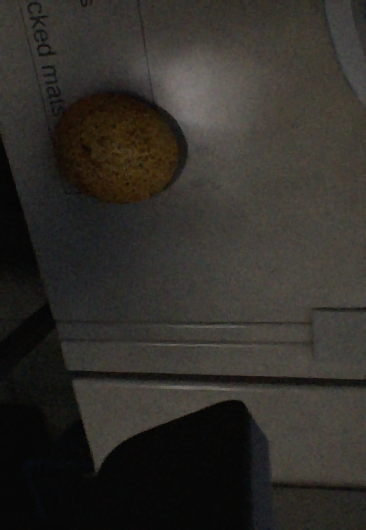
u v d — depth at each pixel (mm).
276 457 418
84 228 362
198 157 322
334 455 405
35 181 353
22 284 1600
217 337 379
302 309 354
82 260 374
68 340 411
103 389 425
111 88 314
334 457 405
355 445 396
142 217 348
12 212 1127
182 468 61
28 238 1264
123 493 62
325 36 278
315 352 359
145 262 363
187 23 290
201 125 313
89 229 361
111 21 297
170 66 302
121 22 296
